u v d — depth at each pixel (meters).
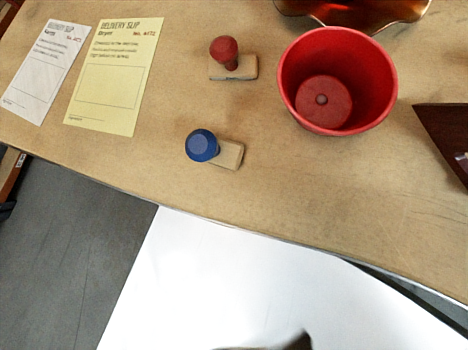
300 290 0.296
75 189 1.237
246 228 0.259
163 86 0.360
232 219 0.263
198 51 0.372
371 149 0.260
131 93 0.365
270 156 0.284
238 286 0.313
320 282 0.295
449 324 0.265
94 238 1.104
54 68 0.429
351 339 0.270
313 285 0.295
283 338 0.282
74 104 0.383
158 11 0.427
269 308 0.295
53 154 0.353
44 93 0.409
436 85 0.270
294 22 0.355
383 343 0.265
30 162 1.377
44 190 1.276
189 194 0.286
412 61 0.289
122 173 0.316
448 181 0.229
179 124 0.329
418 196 0.230
